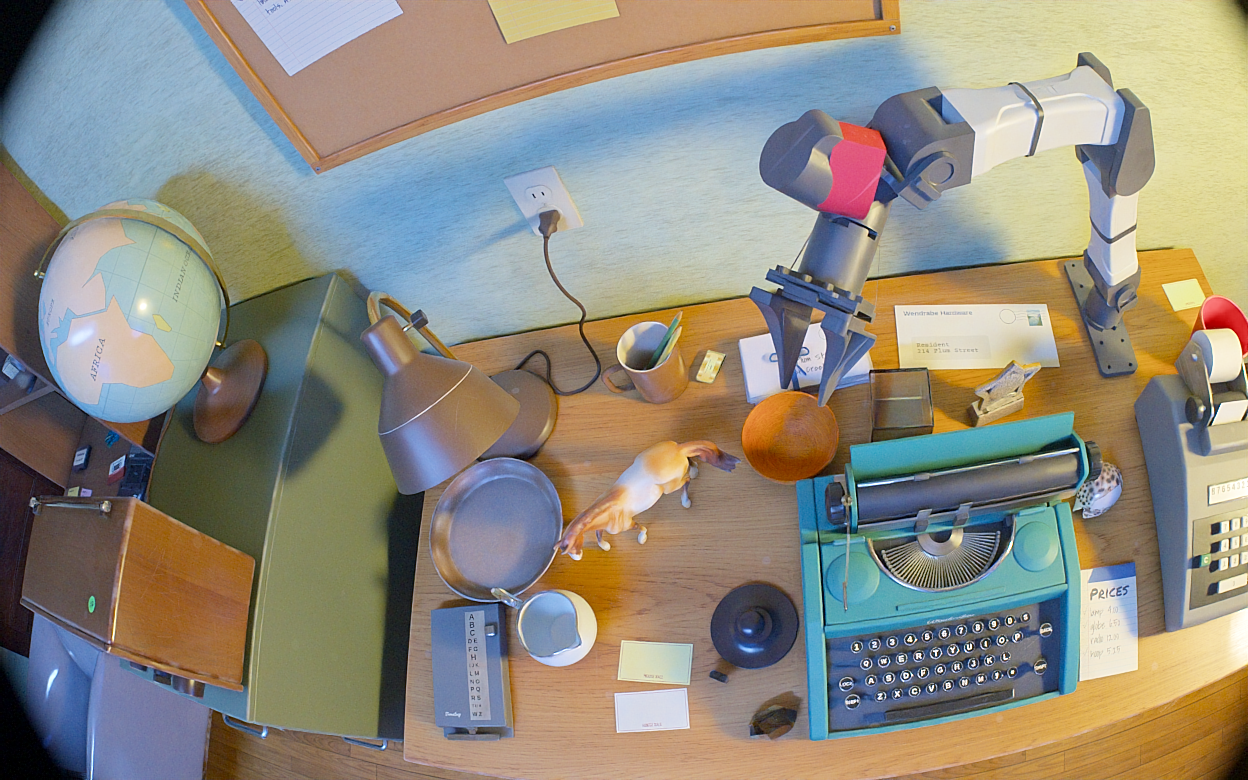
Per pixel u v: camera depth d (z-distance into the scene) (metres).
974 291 0.849
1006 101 0.426
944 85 0.625
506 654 0.778
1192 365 0.559
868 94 0.652
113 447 1.240
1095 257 0.647
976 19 0.538
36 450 1.153
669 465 0.721
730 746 0.655
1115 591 0.588
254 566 0.652
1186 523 0.518
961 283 0.862
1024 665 0.558
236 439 0.783
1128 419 0.686
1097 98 0.404
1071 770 1.001
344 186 0.773
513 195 0.800
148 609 0.474
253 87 0.590
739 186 0.793
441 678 0.764
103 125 0.591
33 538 0.537
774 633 0.700
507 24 0.571
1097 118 0.416
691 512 0.815
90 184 0.679
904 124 0.445
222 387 0.799
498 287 0.976
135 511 0.488
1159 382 0.600
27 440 1.121
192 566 0.553
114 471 1.176
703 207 0.828
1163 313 0.731
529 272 0.946
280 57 0.566
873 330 0.867
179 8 0.477
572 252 0.908
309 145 0.687
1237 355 0.504
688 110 0.689
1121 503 0.641
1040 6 0.502
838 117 0.686
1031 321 0.798
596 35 0.589
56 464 1.226
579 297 1.000
